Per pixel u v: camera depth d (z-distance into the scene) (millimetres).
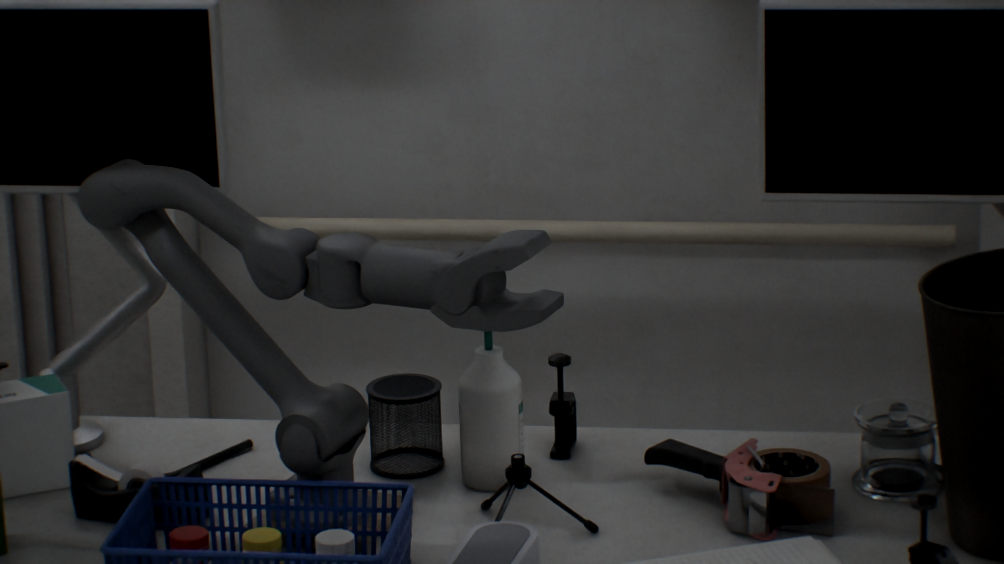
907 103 3244
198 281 3269
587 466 3450
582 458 3475
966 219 4857
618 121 4894
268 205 5035
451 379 5085
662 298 4980
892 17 3217
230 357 5134
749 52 4823
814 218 4895
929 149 3257
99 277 5081
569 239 4893
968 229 4861
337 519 3205
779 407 5010
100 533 3309
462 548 3062
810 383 4988
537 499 3360
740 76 4838
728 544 3219
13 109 3406
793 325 4960
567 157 4927
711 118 4868
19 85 3395
